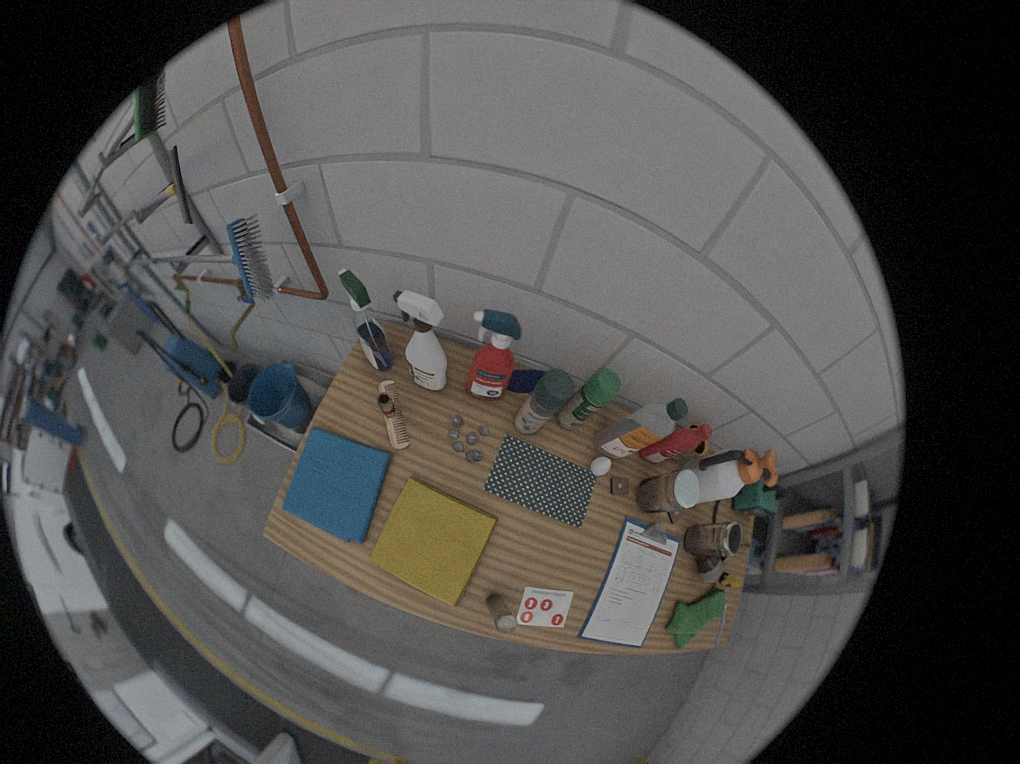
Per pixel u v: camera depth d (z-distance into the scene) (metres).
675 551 0.516
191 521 1.271
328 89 0.174
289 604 1.172
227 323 1.236
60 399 1.490
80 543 0.881
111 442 1.385
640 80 0.079
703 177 0.147
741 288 0.239
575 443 0.618
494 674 1.079
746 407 0.428
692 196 0.182
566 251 0.374
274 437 1.378
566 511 0.561
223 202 0.409
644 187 0.214
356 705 0.957
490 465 0.596
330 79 0.156
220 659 0.933
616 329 0.476
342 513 0.538
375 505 0.555
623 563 0.514
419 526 0.536
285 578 1.226
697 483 0.432
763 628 0.607
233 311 1.052
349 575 0.503
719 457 0.415
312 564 0.505
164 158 0.201
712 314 0.317
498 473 0.589
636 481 0.587
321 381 1.459
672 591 0.480
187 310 0.910
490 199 0.337
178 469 1.386
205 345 1.759
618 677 1.012
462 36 0.092
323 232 0.492
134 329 1.634
